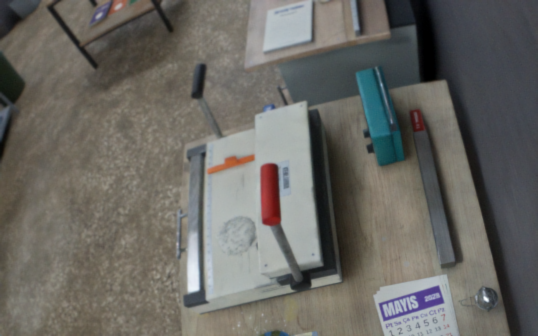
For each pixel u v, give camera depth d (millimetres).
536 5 495
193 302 983
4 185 2212
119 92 2320
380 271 1093
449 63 1286
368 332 1062
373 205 1130
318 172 1038
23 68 2522
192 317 1072
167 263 2040
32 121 2334
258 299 1060
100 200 2135
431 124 1182
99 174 2176
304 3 1267
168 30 2394
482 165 1147
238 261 1003
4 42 2714
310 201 971
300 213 965
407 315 1062
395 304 1067
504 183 944
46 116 2330
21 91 2413
